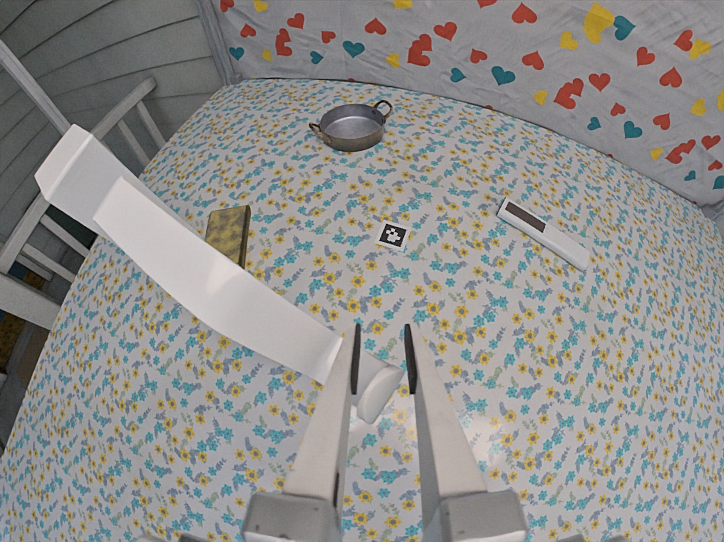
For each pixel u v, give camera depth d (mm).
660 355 321
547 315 375
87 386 343
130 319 398
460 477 51
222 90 699
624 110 417
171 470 294
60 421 309
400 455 309
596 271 399
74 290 429
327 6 477
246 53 630
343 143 506
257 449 316
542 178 490
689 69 265
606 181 491
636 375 315
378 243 438
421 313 389
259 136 570
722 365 287
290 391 350
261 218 469
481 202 465
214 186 512
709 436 240
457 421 68
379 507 279
